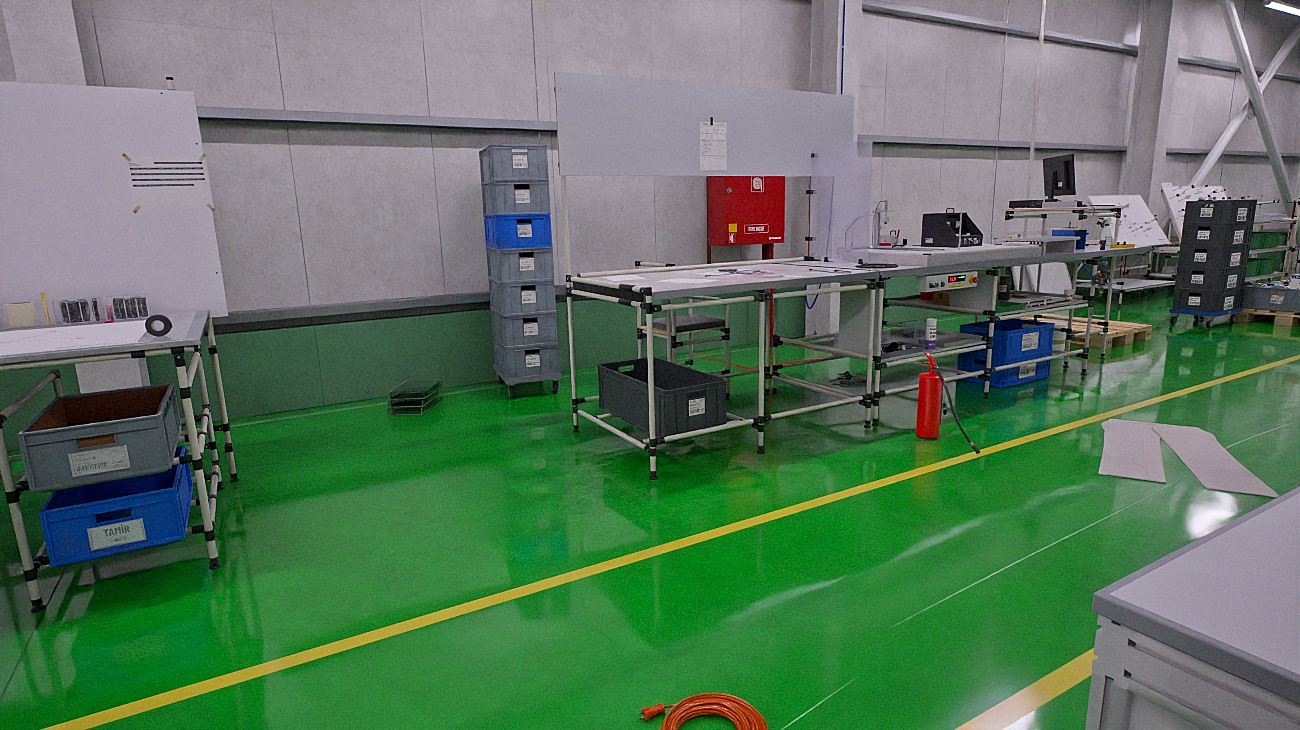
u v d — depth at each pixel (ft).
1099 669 2.744
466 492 11.382
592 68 19.359
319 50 16.015
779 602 7.943
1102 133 32.162
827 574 8.521
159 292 11.117
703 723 6.098
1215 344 21.212
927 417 13.231
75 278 10.563
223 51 15.119
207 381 15.673
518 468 12.402
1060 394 16.188
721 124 14.816
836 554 9.006
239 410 16.089
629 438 12.270
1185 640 2.447
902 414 14.977
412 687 6.673
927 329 15.009
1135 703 2.693
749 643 7.206
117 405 9.598
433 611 7.956
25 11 12.221
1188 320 25.503
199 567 9.133
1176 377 17.432
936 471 11.718
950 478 11.402
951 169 27.427
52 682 6.895
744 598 8.044
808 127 16.011
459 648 7.258
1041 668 6.694
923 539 9.345
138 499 8.434
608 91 13.423
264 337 16.093
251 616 7.958
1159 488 10.778
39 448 7.774
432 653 7.187
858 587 8.210
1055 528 9.554
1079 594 7.935
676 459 12.632
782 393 16.959
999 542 9.204
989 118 28.045
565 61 18.943
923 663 6.815
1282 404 14.933
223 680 6.851
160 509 8.567
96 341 8.559
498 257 16.424
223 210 15.609
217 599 8.340
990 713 6.120
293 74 15.839
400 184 17.372
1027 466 11.827
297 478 12.216
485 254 18.739
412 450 13.529
